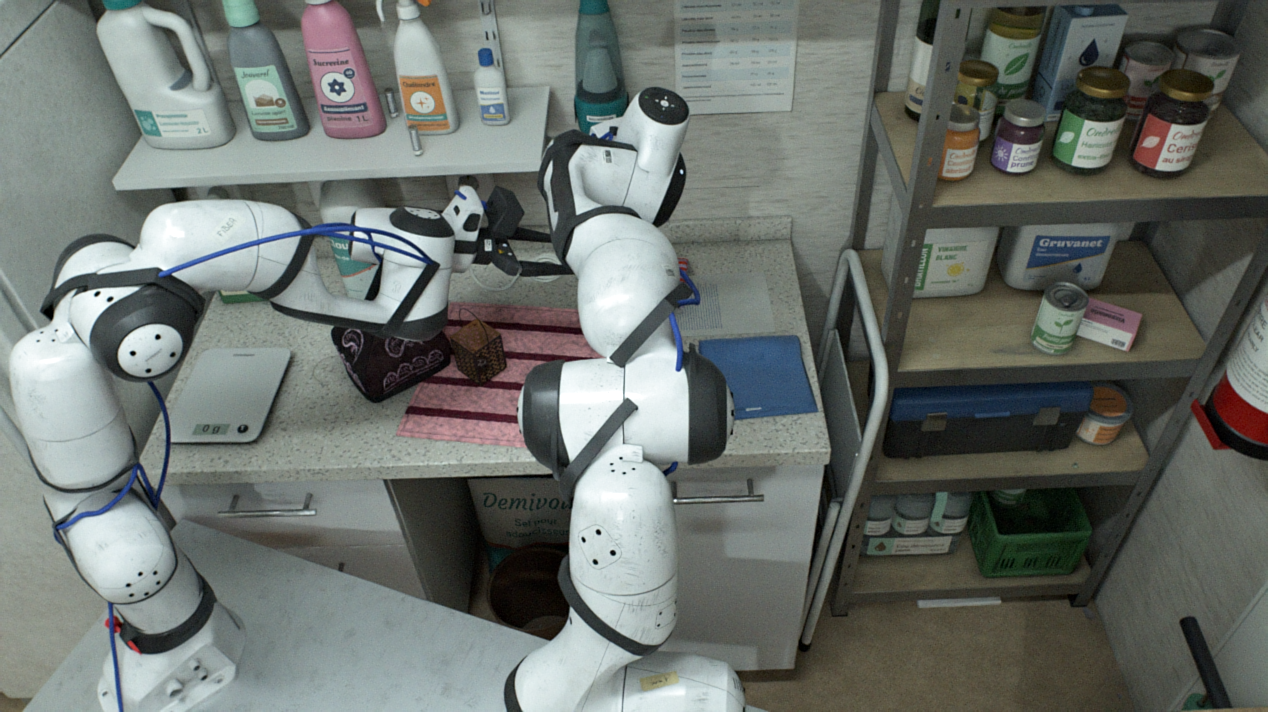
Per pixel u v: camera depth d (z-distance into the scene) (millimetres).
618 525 892
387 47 1646
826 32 1638
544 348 1725
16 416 1400
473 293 1847
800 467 1604
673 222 1900
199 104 1526
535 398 944
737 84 1700
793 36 1637
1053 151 1516
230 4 1427
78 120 1480
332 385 1685
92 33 1523
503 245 1495
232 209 1125
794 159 1817
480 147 1552
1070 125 1461
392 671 1445
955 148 1459
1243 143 1554
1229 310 1619
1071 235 1751
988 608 2298
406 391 1668
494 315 1794
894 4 1596
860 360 2197
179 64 1535
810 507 1682
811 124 1764
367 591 1547
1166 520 1948
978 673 2182
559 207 1106
